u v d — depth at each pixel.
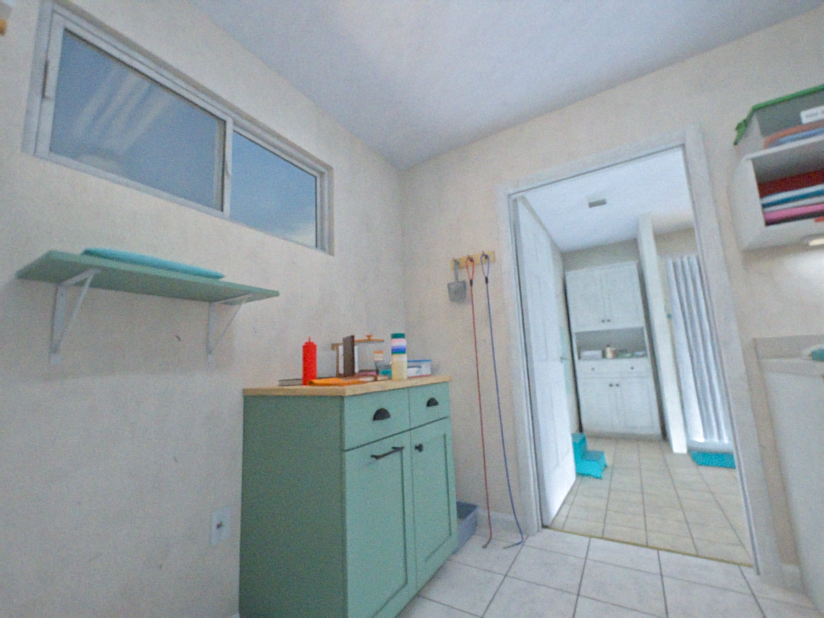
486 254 2.200
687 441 3.476
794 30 1.591
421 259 2.508
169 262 1.010
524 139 2.201
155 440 1.140
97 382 1.033
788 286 1.515
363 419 1.205
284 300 1.640
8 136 0.937
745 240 1.504
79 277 0.922
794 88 1.571
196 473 1.233
